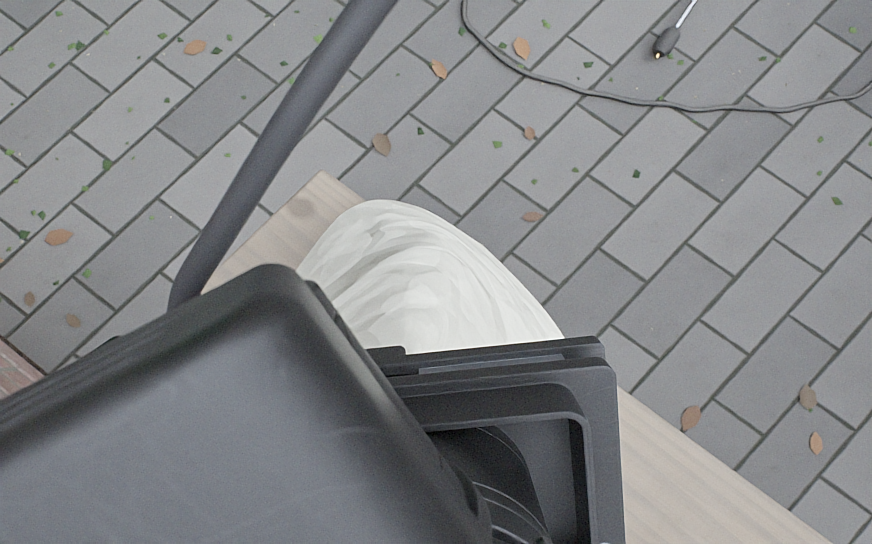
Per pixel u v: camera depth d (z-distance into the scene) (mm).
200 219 1339
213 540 57
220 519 57
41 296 1315
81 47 1401
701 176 1346
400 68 1390
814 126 1362
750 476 1248
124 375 56
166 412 54
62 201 1347
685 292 1307
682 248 1322
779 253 1319
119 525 55
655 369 1282
